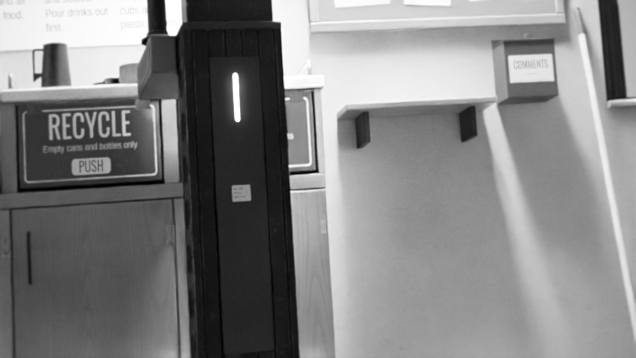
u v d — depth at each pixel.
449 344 3.927
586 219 4.080
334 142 3.939
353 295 3.884
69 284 3.127
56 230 3.138
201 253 2.610
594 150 4.119
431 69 4.039
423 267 3.943
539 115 4.095
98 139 3.194
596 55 4.167
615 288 4.068
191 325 2.650
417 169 3.983
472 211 4.002
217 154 2.642
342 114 3.863
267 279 2.637
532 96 3.969
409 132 3.994
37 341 3.092
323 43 3.975
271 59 2.709
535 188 4.057
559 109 4.113
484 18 4.077
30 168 3.149
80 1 3.830
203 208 2.620
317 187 3.293
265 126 2.684
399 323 3.903
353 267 3.896
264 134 2.684
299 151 3.299
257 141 2.672
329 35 3.983
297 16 3.970
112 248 3.161
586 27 4.173
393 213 3.947
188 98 2.643
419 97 4.018
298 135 3.305
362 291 3.892
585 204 4.086
